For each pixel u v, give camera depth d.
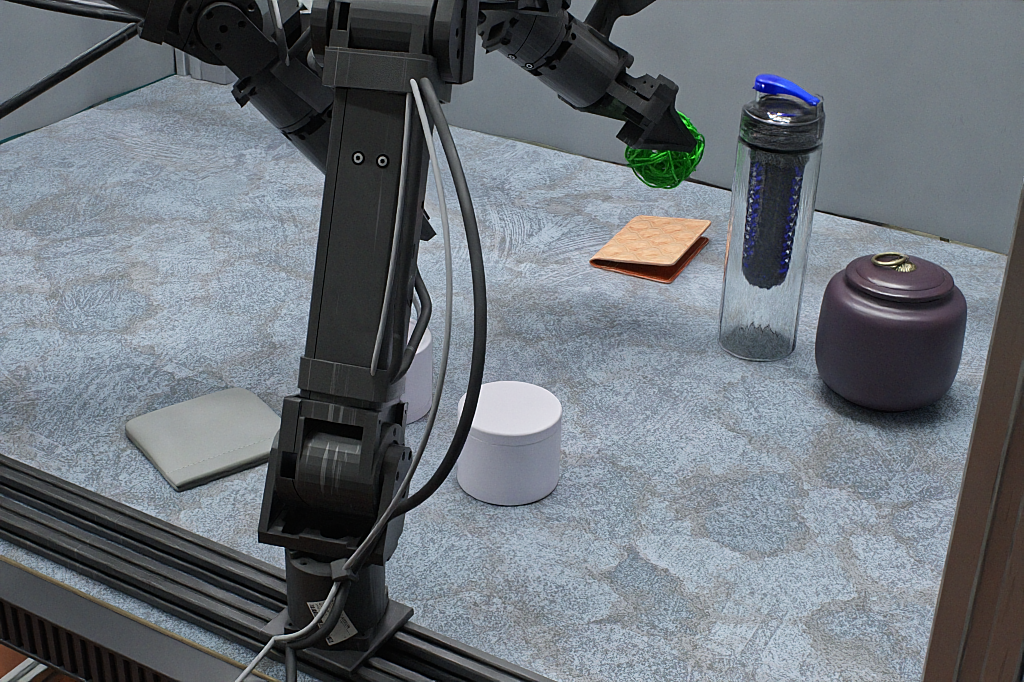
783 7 1.519
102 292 1.384
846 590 1.021
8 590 1.004
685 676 0.940
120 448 1.154
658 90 1.166
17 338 1.303
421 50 0.848
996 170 1.476
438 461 1.149
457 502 1.101
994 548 0.643
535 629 0.977
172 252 1.462
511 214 1.562
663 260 1.424
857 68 1.506
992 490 0.622
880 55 1.490
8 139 2.481
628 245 1.467
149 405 1.211
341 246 0.873
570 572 1.031
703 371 1.281
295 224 1.527
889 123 1.516
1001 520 0.636
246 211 1.552
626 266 1.451
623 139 1.193
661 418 1.212
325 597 0.894
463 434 0.769
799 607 1.003
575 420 1.206
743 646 0.967
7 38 1.677
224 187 1.606
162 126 1.762
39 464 1.132
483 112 1.756
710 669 0.947
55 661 0.997
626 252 1.451
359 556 0.877
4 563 1.030
